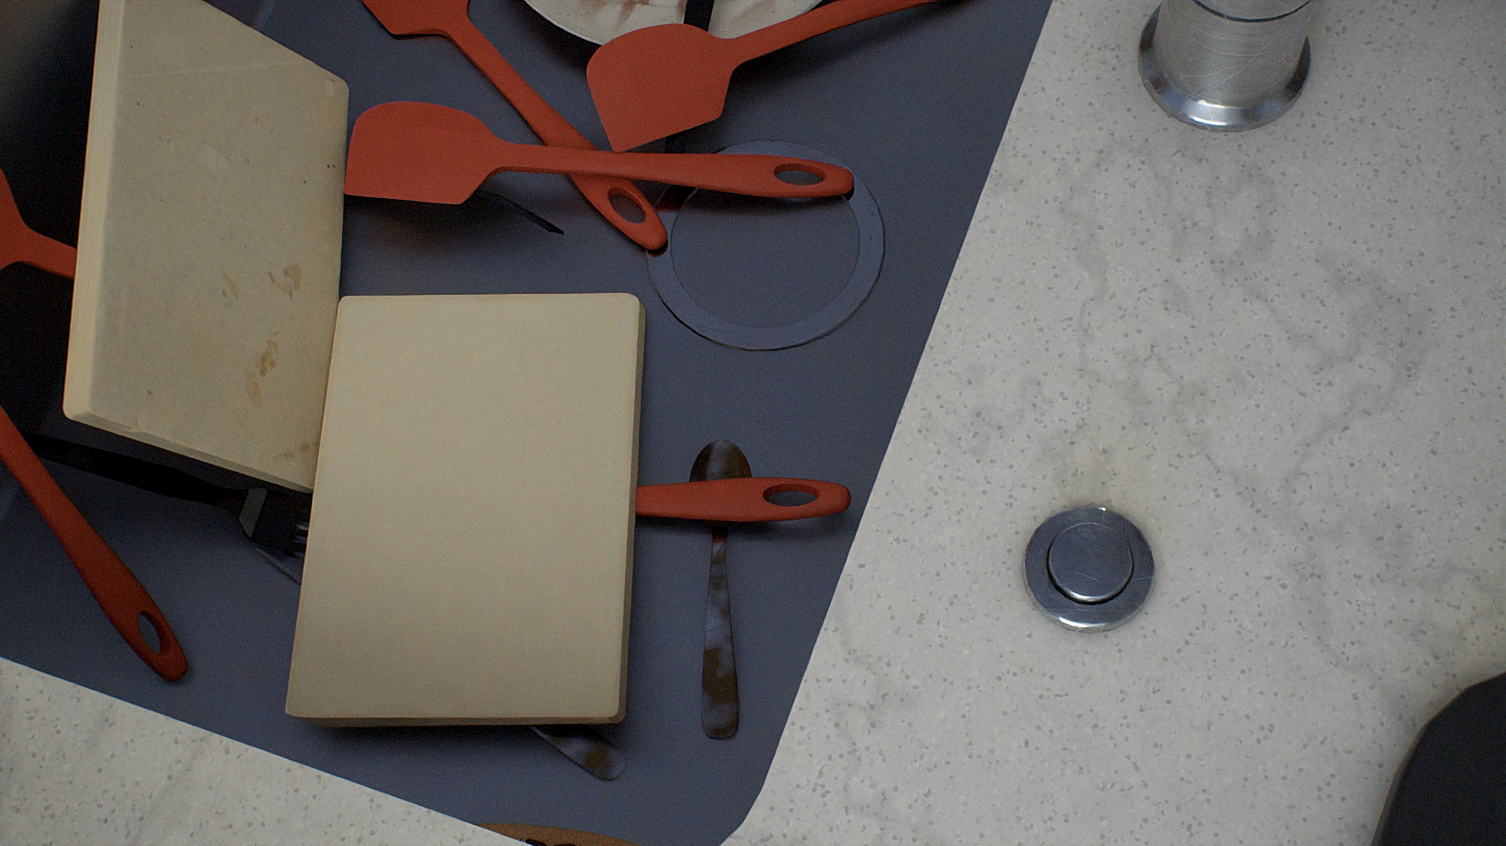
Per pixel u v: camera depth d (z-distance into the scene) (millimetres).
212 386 936
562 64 1073
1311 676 677
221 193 963
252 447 949
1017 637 687
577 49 1076
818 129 1050
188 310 932
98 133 918
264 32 1091
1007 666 684
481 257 1032
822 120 1052
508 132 1059
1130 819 662
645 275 1023
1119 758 670
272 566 975
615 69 1026
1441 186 744
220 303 950
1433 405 711
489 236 1036
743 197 1037
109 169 909
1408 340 721
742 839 667
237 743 687
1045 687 680
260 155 990
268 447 958
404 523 954
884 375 996
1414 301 727
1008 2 1073
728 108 1058
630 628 954
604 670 916
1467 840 636
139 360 903
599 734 932
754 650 946
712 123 1055
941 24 1070
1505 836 636
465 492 960
